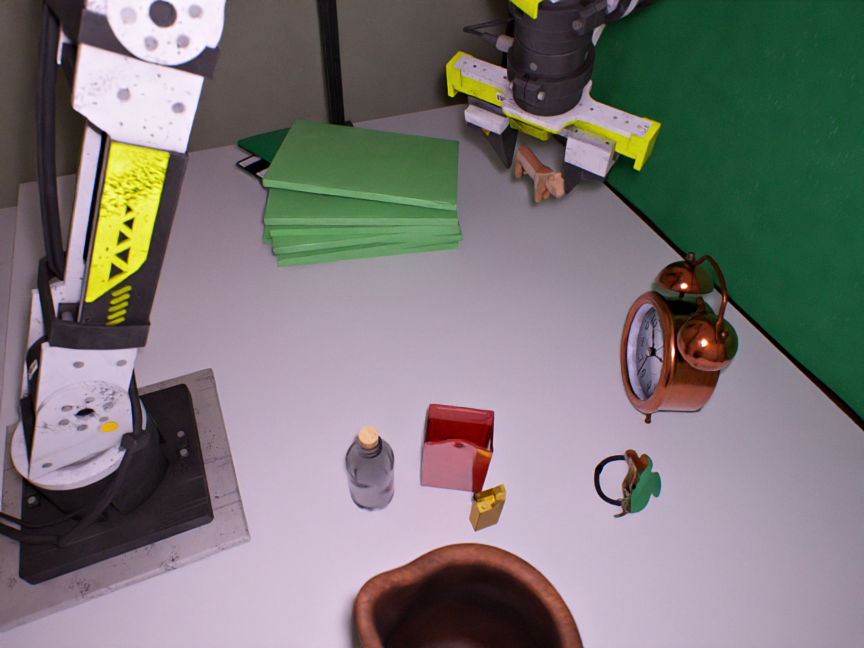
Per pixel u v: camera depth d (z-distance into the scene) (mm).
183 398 526
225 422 541
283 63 929
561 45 387
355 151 721
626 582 455
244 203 768
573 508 496
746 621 438
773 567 467
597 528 485
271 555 460
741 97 594
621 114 437
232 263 688
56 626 419
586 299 669
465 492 502
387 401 563
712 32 606
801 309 596
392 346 610
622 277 697
